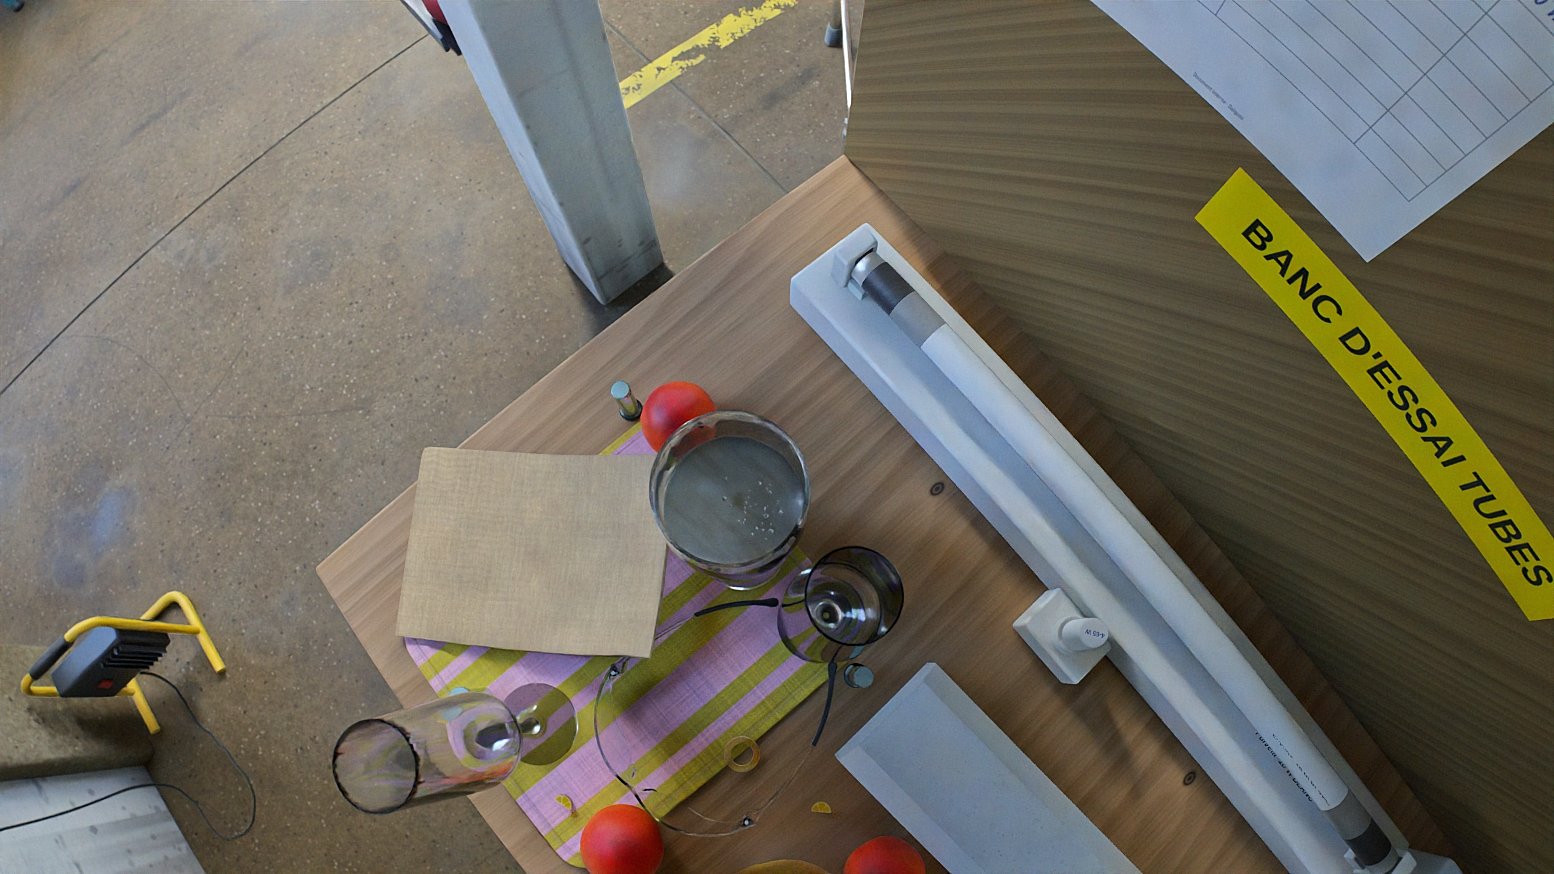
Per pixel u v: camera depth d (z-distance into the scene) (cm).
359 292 158.5
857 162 65.4
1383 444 36.8
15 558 141.8
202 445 149.4
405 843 130.7
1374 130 26.6
